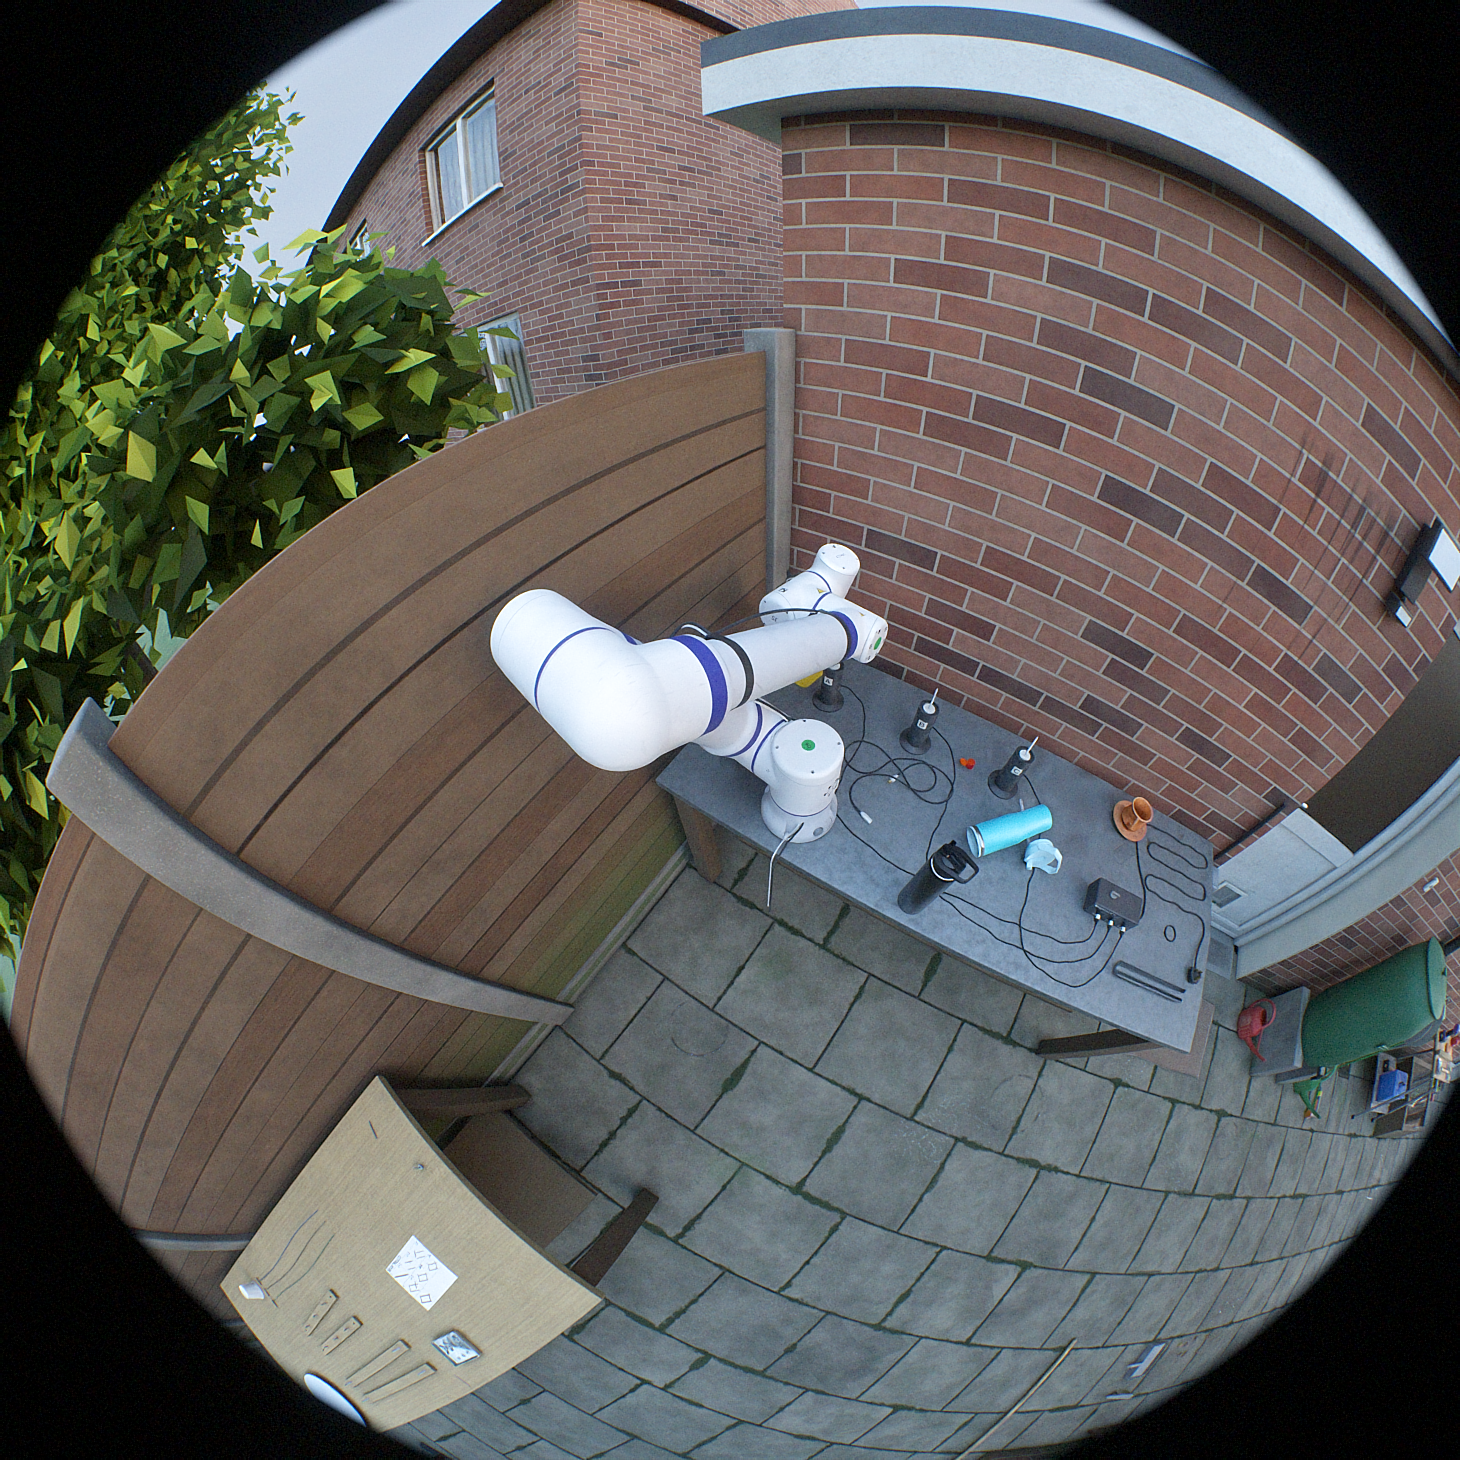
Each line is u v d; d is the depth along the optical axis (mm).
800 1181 1058
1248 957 1164
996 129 248
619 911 1550
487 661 690
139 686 399
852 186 511
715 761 1281
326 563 384
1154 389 503
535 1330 259
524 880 1004
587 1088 1288
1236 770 835
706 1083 1324
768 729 997
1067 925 913
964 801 1169
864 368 871
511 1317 273
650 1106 1259
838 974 1584
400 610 511
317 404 421
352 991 590
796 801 992
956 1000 1469
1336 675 463
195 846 270
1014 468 841
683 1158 1126
